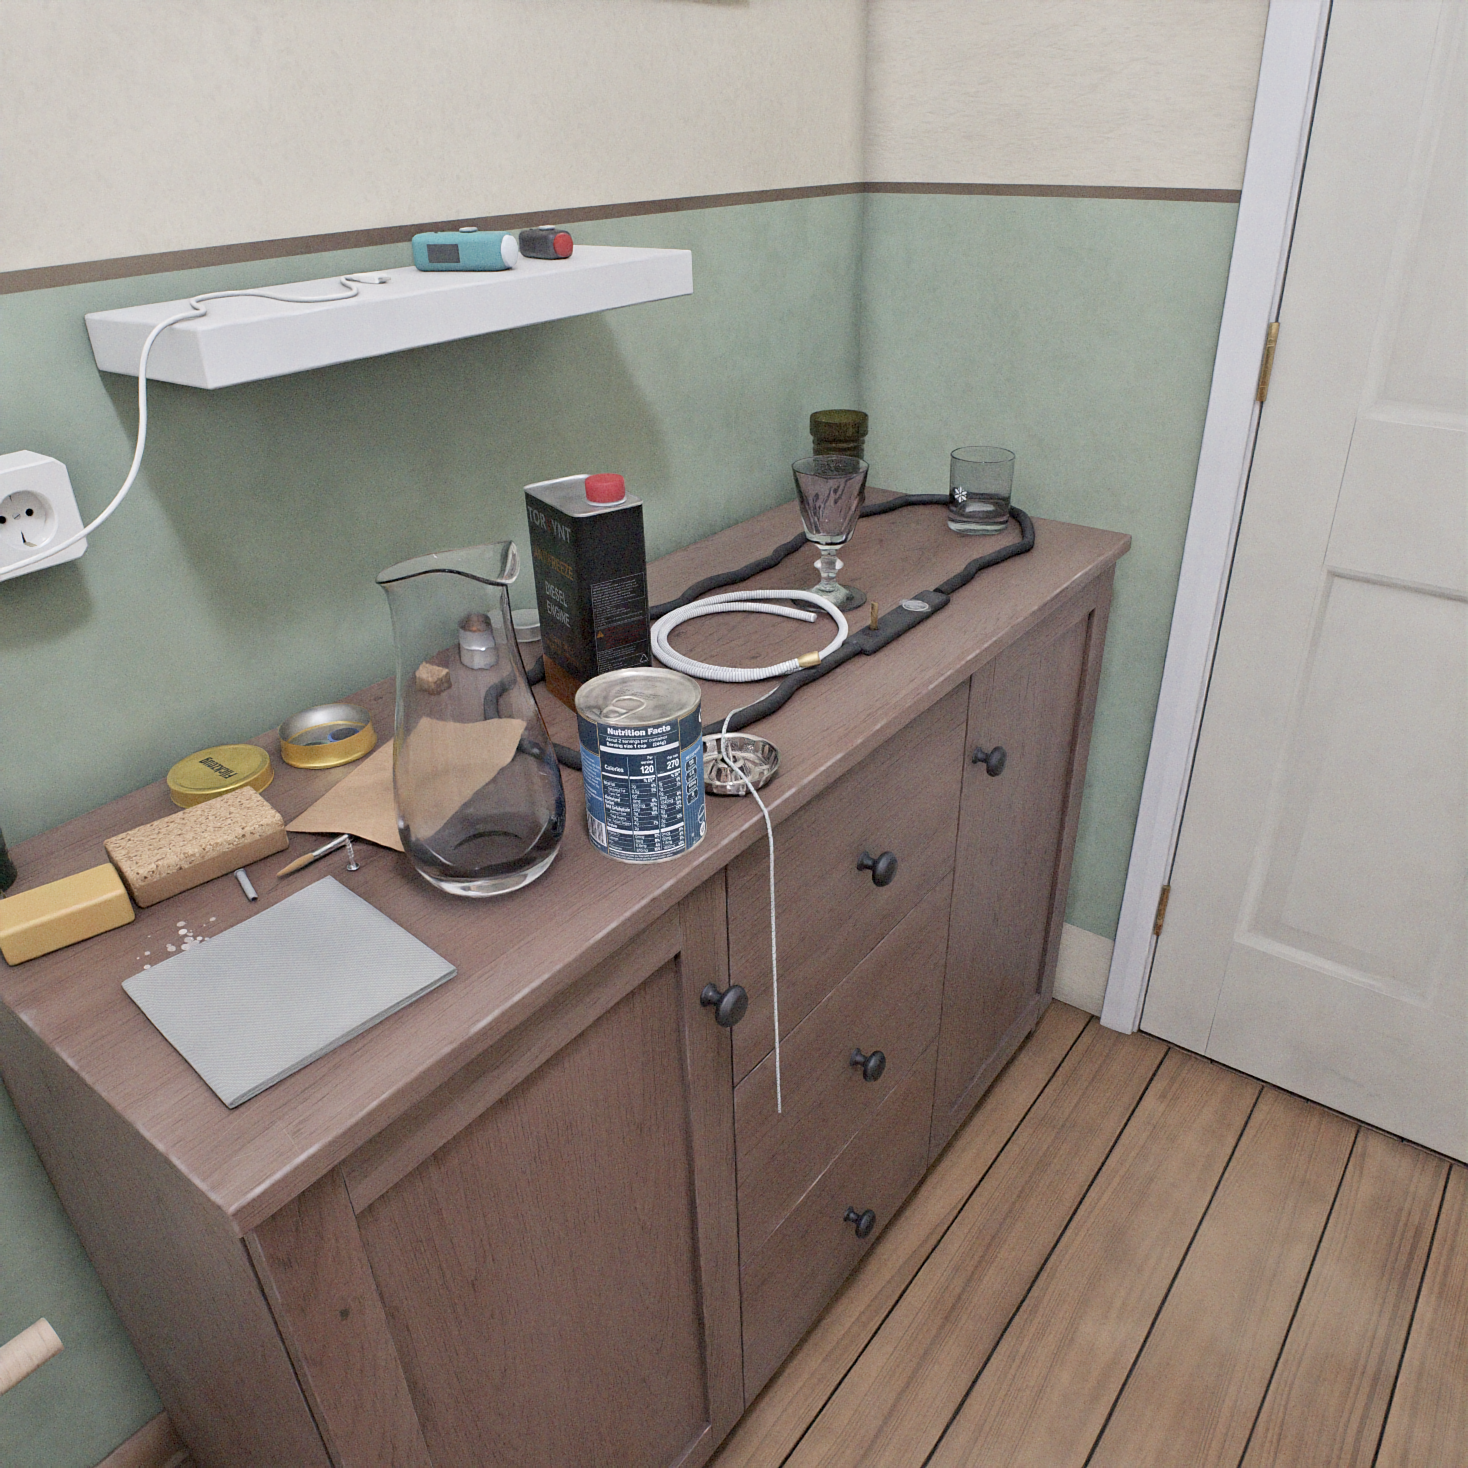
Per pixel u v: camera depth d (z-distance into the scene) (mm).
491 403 1109
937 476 1623
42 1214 953
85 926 727
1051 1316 1374
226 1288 667
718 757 899
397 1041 646
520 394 1135
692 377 1340
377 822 835
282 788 900
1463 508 1233
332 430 976
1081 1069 1738
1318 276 1229
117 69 757
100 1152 738
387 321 808
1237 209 1250
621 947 772
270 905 763
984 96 1368
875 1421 1266
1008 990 1585
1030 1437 1243
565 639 971
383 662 1092
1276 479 1343
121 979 697
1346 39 1123
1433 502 1249
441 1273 724
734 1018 865
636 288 1000
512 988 684
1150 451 1422
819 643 1125
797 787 886
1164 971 1726
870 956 1127
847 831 1005
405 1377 723
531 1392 855
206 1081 613
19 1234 940
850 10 1383
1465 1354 1304
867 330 1596
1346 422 1271
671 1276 991
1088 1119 1649
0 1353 740
